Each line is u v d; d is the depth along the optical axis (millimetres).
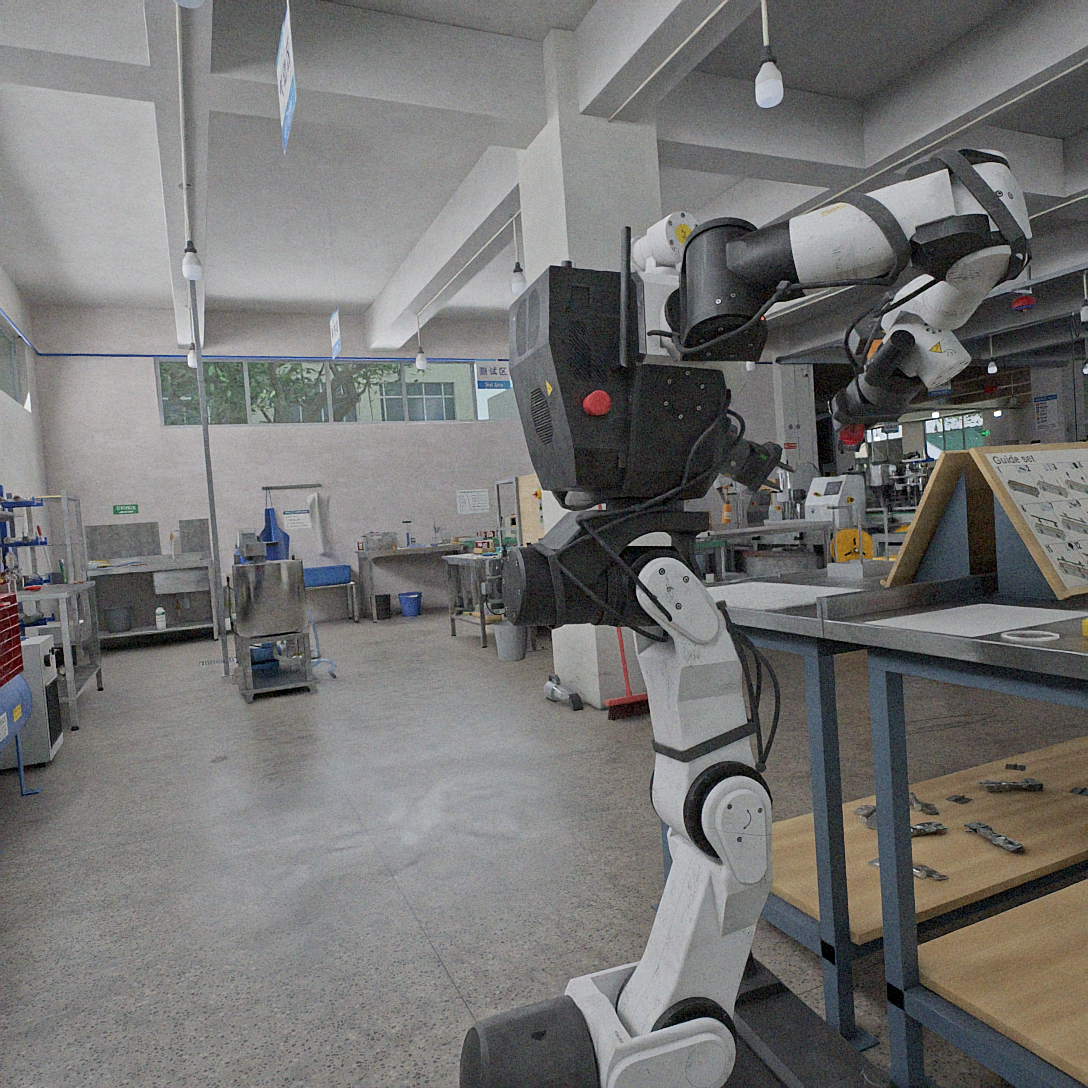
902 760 1380
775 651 5535
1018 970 1383
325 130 5016
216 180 5606
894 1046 1415
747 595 1842
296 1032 1709
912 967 1393
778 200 5923
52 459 8199
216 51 3592
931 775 2951
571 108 4164
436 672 5673
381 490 9570
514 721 4163
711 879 1175
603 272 1058
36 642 3965
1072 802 2076
